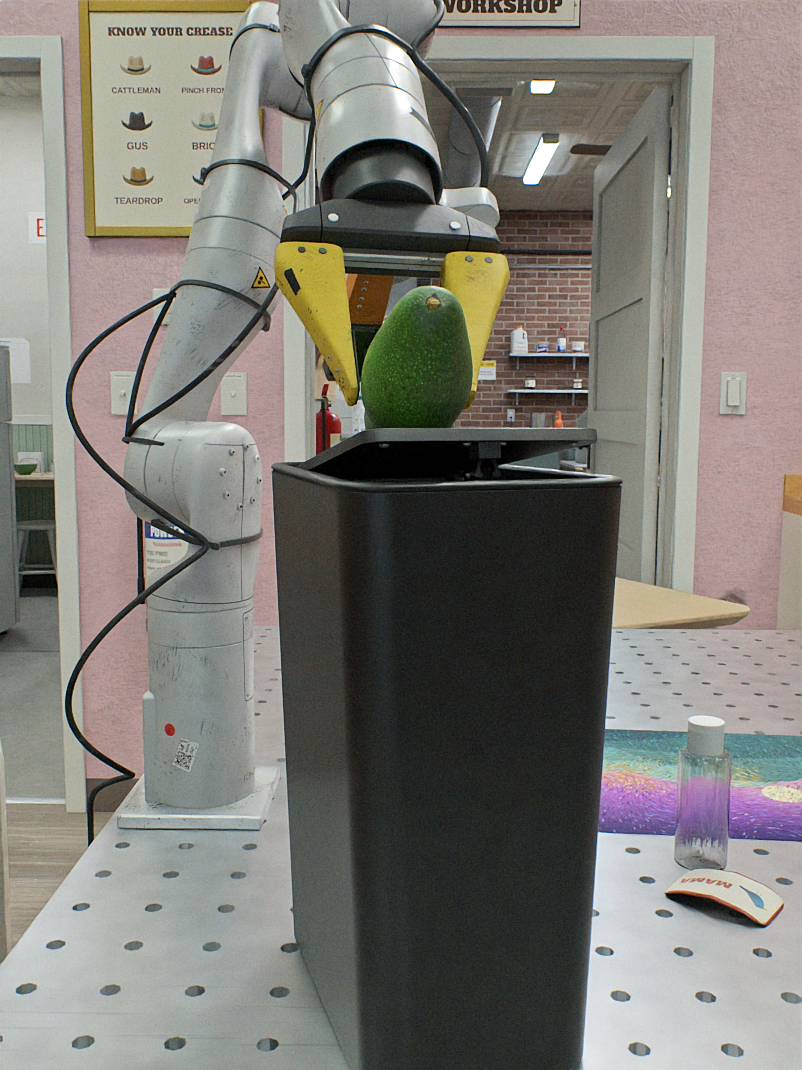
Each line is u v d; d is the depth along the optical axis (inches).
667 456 110.07
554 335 376.54
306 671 22.51
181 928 26.96
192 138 103.28
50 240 104.90
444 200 24.45
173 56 102.35
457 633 19.02
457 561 18.85
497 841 19.86
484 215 24.70
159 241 105.26
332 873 21.38
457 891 19.67
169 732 33.71
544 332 376.36
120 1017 22.98
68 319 105.82
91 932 26.72
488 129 217.55
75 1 102.58
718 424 106.67
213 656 33.40
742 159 103.48
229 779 34.17
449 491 18.68
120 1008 23.32
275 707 47.20
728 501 107.60
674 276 107.63
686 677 53.03
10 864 99.28
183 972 24.84
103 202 104.16
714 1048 21.98
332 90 23.84
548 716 19.95
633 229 122.68
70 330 106.07
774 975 24.87
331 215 21.78
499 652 19.39
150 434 33.62
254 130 35.94
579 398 379.03
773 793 36.80
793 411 106.40
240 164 35.20
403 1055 19.68
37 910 90.18
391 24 25.91
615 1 101.86
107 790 112.12
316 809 22.52
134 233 104.27
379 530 18.29
